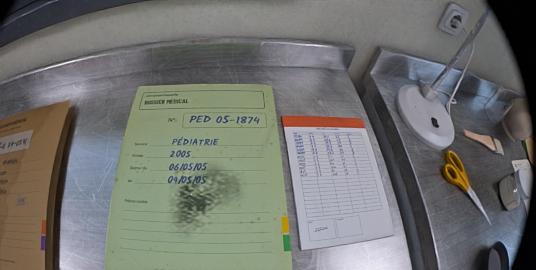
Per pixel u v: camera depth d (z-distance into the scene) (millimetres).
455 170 377
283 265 287
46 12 270
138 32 384
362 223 323
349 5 372
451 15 341
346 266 298
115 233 285
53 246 268
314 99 438
